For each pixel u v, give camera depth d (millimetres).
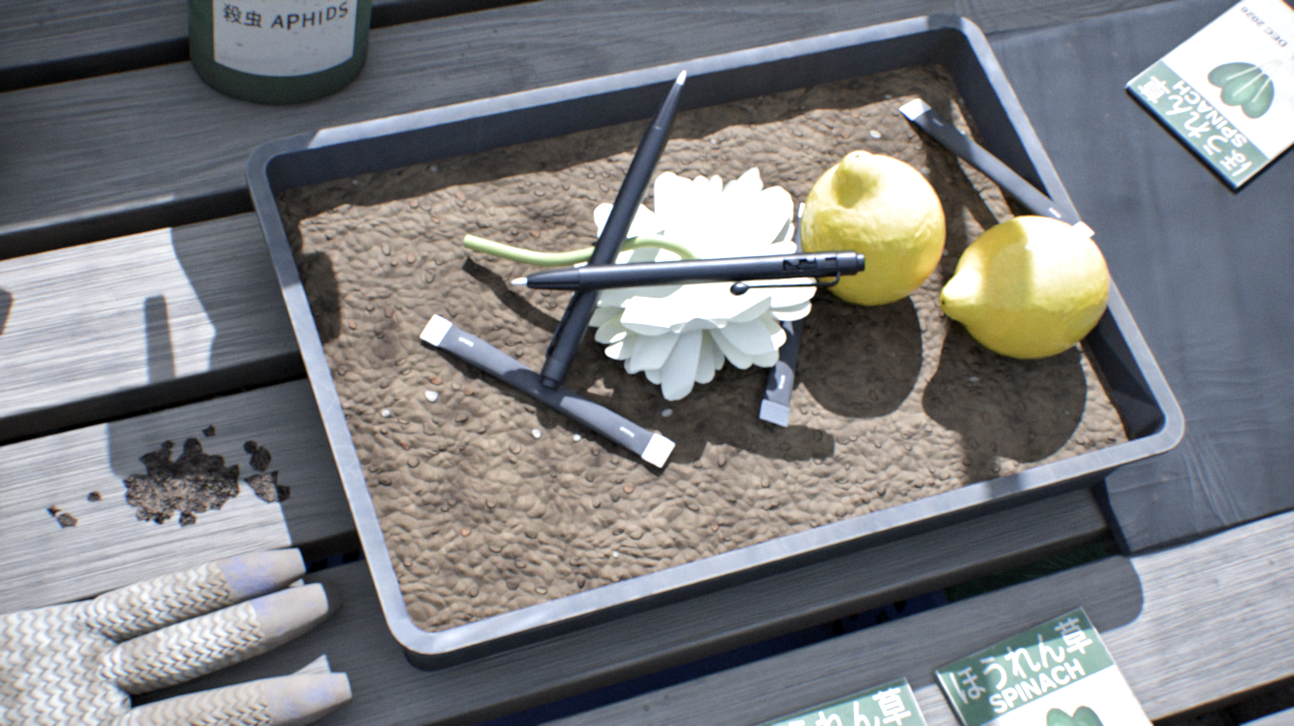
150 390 800
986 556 825
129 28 879
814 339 819
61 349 796
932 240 788
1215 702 813
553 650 771
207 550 765
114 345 801
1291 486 868
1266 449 875
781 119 871
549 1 929
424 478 756
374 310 786
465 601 735
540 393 775
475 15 917
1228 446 872
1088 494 849
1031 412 817
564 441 775
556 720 757
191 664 724
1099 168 937
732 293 763
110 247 823
